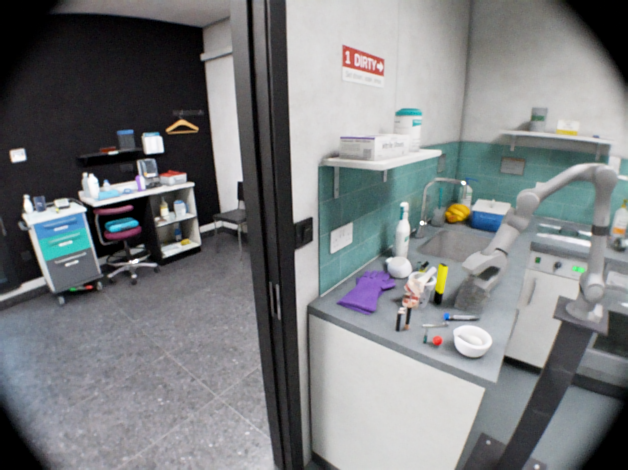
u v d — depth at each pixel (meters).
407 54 1.279
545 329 1.711
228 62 3.480
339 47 0.910
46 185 2.713
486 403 1.686
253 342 2.260
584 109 1.690
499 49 1.886
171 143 3.660
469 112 2.142
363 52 1.012
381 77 1.142
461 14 1.769
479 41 1.944
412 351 0.861
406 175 1.531
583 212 1.864
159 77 3.339
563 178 0.826
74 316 2.532
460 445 0.844
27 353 2.040
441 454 0.899
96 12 2.599
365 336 0.955
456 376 0.794
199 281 3.152
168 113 3.537
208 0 2.733
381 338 0.917
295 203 0.912
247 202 0.913
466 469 1.318
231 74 3.509
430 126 1.680
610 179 0.741
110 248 3.358
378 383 0.977
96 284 2.911
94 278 2.832
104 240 3.286
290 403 1.127
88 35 2.642
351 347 1.003
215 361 2.074
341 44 0.914
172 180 3.359
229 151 3.946
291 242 0.921
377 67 1.104
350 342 0.999
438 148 1.851
